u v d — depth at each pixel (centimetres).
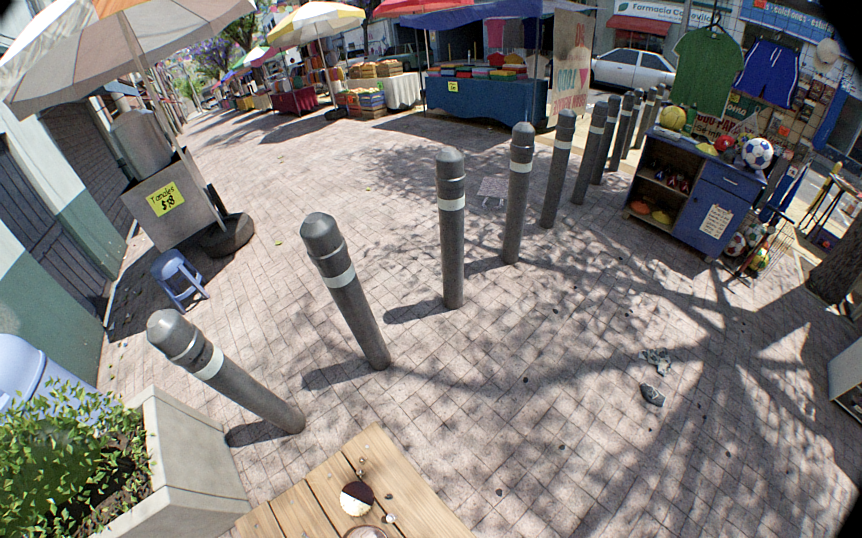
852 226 77.8
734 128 137.6
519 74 326.7
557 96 329.4
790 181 110.1
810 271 125.4
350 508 46.9
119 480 63.6
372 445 57.0
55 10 45.3
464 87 372.0
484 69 331.1
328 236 78.0
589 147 187.0
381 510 47.1
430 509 46.4
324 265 83.4
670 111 141.5
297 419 116.9
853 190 91.2
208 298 197.1
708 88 130.4
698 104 144.5
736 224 125.2
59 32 45.6
